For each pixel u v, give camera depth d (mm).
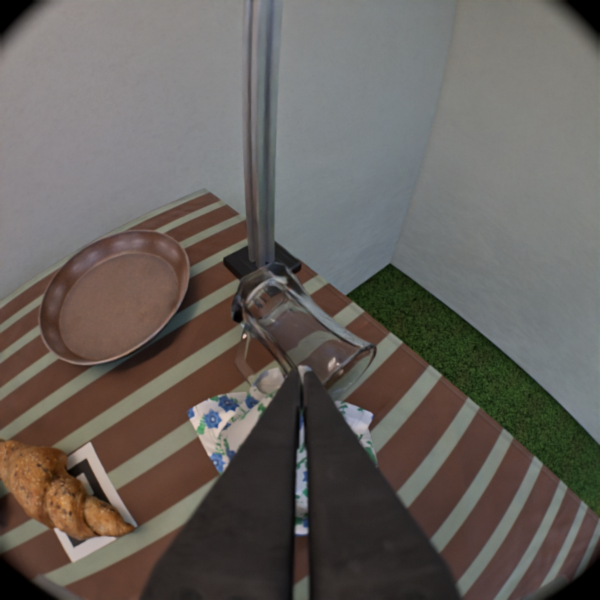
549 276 808
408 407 227
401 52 563
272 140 212
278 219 689
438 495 176
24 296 269
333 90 534
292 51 410
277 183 613
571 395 861
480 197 903
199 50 315
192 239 347
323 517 51
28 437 167
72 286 277
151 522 151
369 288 1318
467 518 160
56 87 212
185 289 258
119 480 167
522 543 134
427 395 234
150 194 427
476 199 920
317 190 718
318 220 801
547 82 487
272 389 186
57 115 239
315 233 830
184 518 158
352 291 1299
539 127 598
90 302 267
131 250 317
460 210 996
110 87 269
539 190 709
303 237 803
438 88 772
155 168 404
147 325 256
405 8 456
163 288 286
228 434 174
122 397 213
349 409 207
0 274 285
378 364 253
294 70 444
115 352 234
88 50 209
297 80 464
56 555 106
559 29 333
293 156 592
